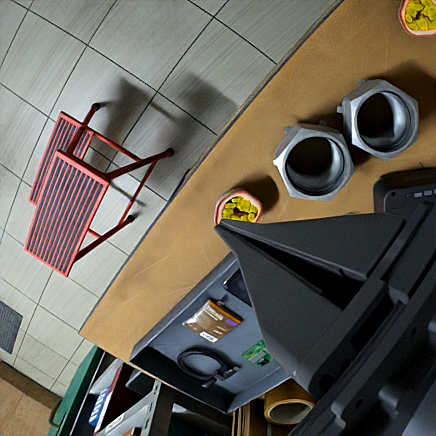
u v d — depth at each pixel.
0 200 1.375
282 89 0.327
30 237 0.901
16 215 1.412
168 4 0.940
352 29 0.285
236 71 1.058
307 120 0.343
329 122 0.341
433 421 0.066
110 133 1.198
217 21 0.968
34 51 1.022
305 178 0.361
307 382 0.072
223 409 0.575
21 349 1.953
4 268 1.591
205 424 0.646
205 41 1.008
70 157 0.776
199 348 0.529
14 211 1.401
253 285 0.104
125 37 1.005
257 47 1.009
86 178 0.796
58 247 0.912
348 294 0.097
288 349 0.081
